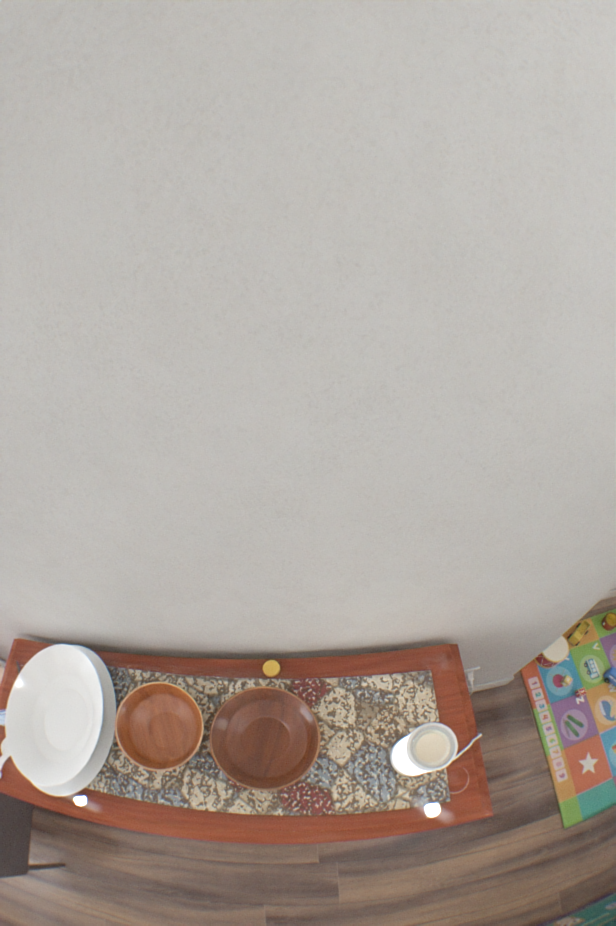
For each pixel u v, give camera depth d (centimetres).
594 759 116.4
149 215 28.9
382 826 60.8
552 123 23.6
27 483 49.9
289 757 72.2
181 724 77.2
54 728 71.1
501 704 145.5
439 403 44.6
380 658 92.0
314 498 54.5
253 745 74.5
